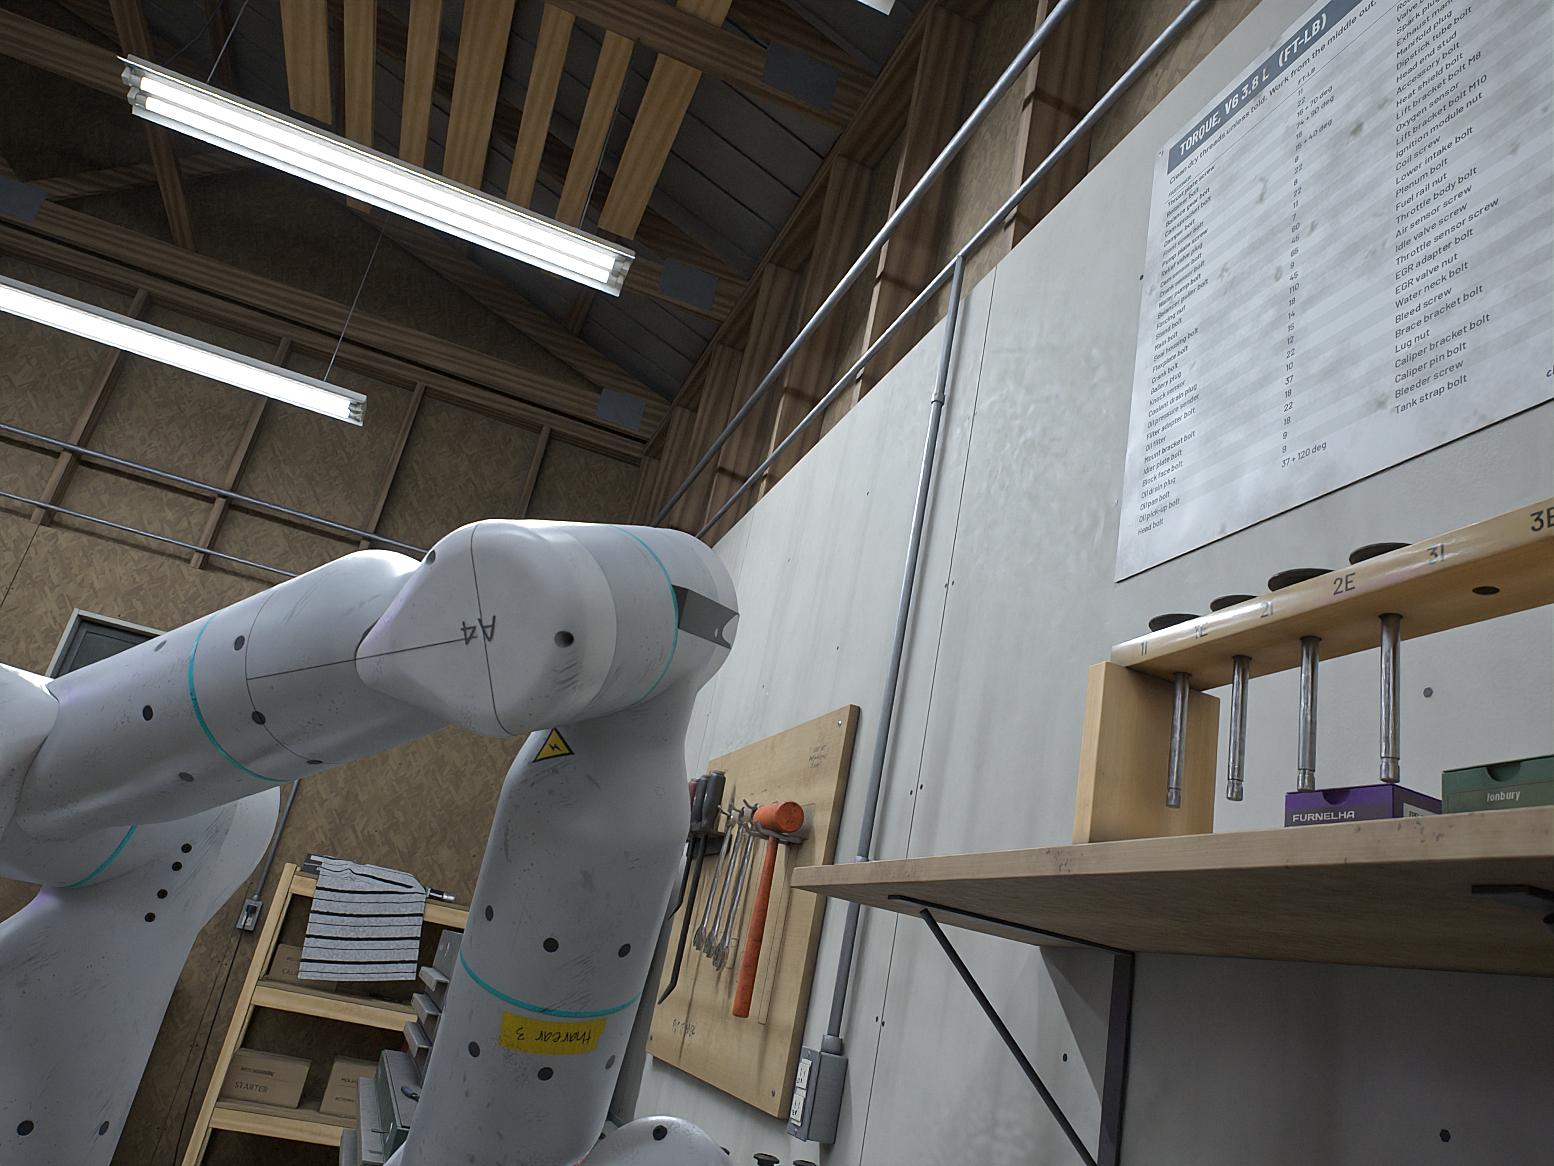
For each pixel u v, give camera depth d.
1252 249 1.163
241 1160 4.191
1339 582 0.559
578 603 0.481
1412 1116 0.718
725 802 2.304
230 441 4.986
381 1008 4.086
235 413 5.026
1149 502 1.202
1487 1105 0.675
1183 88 1.414
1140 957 1.004
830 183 3.264
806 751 1.935
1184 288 1.265
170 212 4.690
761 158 3.958
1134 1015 0.989
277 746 0.571
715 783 2.251
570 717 0.512
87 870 0.683
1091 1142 0.992
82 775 0.609
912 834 1.503
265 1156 4.220
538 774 0.575
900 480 1.956
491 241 2.894
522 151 3.886
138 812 0.622
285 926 4.445
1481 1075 0.684
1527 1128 0.650
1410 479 0.876
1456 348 0.868
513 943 0.567
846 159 3.297
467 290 5.367
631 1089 2.395
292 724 0.559
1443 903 0.512
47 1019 0.650
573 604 0.480
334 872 4.248
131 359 4.934
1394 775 0.529
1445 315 0.889
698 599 0.576
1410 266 0.941
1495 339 0.836
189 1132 4.159
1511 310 0.830
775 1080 1.637
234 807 0.745
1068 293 1.549
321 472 5.088
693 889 2.191
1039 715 1.289
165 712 0.581
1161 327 1.286
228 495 4.751
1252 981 0.874
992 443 1.638
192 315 5.049
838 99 3.296
